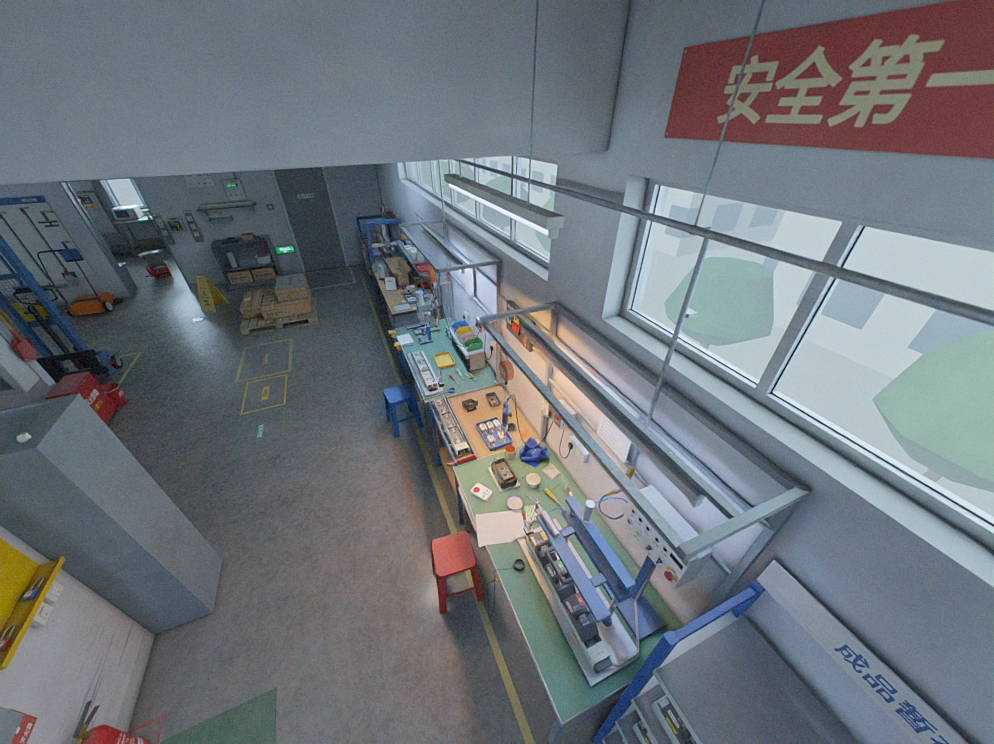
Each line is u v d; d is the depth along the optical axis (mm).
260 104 1059
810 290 1088
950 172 724
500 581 2032
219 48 971
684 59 1153
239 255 7551
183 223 6939
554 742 1971
